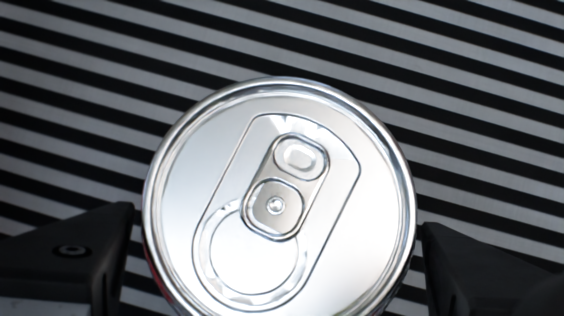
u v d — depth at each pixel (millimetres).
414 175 400
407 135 403
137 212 384
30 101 386
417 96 406
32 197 380
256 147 218
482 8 416
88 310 167
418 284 393
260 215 215
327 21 407
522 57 415
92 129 387
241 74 399
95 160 385
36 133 384
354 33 408
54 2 394
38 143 384
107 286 187
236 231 215
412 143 403
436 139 404
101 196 383
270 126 219
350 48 406
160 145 213
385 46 408
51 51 391
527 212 404
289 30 404
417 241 396
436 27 412
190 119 215
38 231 193
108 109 389
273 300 213
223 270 213
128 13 397
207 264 213
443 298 203
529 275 198
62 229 197
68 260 177
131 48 395
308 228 217
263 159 216
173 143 214
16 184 380
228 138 217
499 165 405
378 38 408
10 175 380
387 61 407
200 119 217
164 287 208
